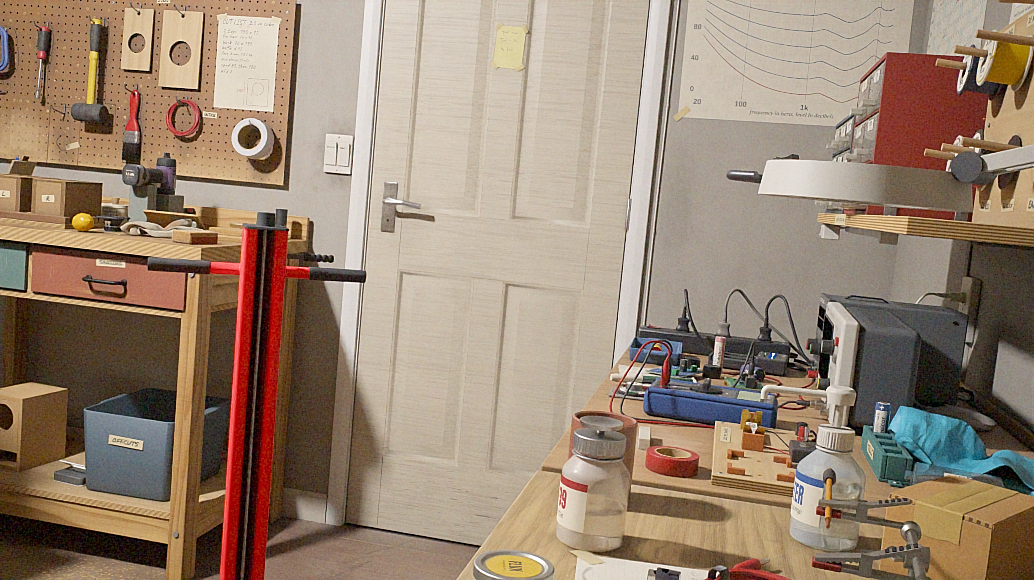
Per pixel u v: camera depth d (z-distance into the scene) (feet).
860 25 8.639
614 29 9.117
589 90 9.232
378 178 9.726
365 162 9.695
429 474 9.839
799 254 8.898
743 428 3.829
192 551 8.413
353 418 10.001
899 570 2.635
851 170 2.244
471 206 9.572
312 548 9.381
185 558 8.309
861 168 2.235
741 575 2.481
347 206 9.811
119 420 8.473
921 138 4.309
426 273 9.697
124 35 10.064
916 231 3.140
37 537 9.037
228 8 9.841
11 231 8.253
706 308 9.115
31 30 10.345
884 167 2.222
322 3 9.711
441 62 9.513
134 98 10.084
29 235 8.218
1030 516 2.638
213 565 8.772
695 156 9.035
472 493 9.755
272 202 9.984
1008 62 3.519
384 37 9.605
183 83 9.948
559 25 9.238
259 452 5.053
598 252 9.303
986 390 5.390
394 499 9.941
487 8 9.391
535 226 9.417
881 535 3.022
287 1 9.700
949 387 5.248
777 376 5.804
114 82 10.179
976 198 4.105
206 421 8.822
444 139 9.563
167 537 8.312
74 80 10.278
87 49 10.218
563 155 9.320
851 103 8.703
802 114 8.800
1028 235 3.070
